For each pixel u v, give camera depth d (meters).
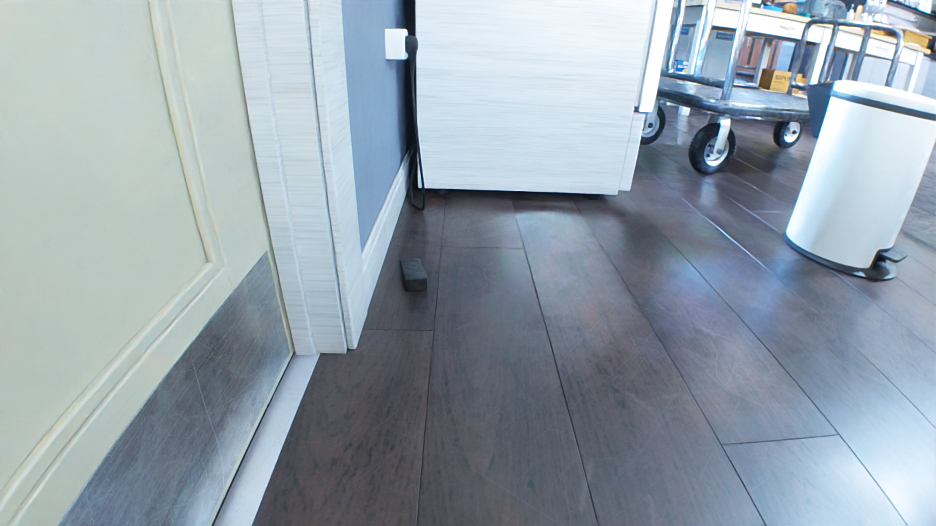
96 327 0.275
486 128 1.157
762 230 1.162
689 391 0.607
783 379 0.631
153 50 0.319
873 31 2.676
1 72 0.187
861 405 0.578
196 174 0.382
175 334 0.353
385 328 0.713
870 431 0.533
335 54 0.501
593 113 1.143
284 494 0.445
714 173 1.660
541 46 1.057
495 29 1.035
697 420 0.559
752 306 0.813
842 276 0.940
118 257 0.297
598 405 0.581
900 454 0.494
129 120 0.300
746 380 0.629
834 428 0.542
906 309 0.819
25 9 0.195
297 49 0.444
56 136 0.234
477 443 0.520
